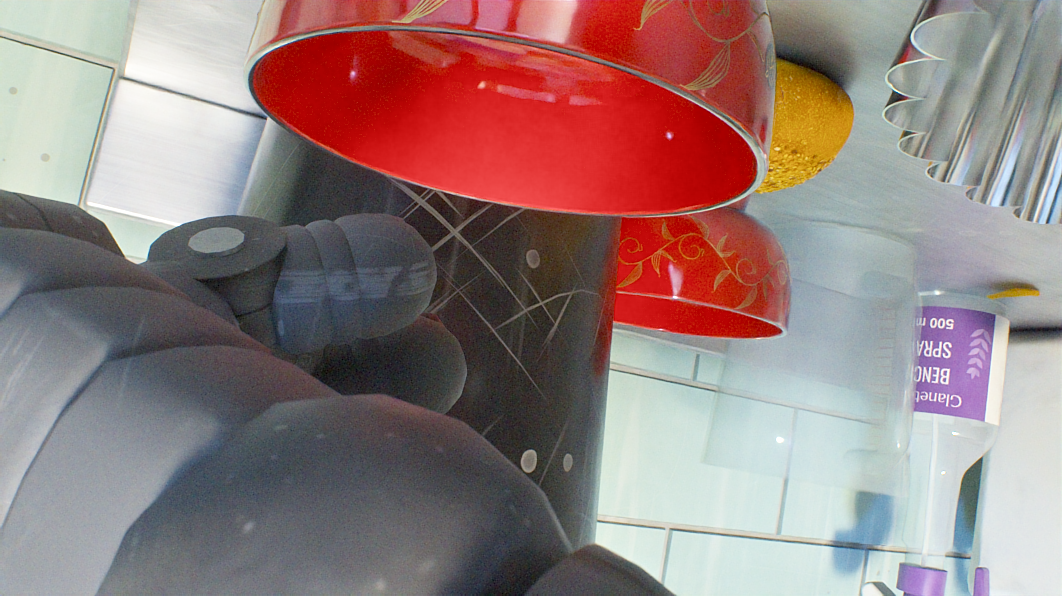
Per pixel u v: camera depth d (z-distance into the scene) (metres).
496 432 0.284
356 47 0.246
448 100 0.268
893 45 0.275
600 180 0.266
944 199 0.414
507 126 0.273
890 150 0.366
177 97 0.453
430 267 0.099
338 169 0.293
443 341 0.111
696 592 0.617
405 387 0.107
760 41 0.181
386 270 0.094
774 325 0.459
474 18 0.152
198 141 0.457
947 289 0.598
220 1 0.330
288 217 0.296
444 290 0.283
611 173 0.265
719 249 0.397
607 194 0.264
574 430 0.308
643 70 0.157
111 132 0.437
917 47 0.156
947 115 0.209
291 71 0.224
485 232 0.291
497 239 0.292
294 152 0.305
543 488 0.294
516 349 0.291
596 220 0.323
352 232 0.095
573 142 0.271
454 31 0.153
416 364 0.108
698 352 0.607
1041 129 0.227
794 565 0.660
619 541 0.589
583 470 0.314
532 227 0.299
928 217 0.447
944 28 0.159
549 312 0.301
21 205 0.053
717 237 0.399
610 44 0.155
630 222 0.406
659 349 0.610
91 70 0.449
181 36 0.373
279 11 0.172
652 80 0.159
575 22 0.153
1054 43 0.226
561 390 0.303
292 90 0.227
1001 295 0.573
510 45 0.265
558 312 0.303
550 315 0.301
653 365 0.607
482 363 0.284
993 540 0.653
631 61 0.156
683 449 0.616
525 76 0.270
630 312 0.511
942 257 0.518
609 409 0.590
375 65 0.253
